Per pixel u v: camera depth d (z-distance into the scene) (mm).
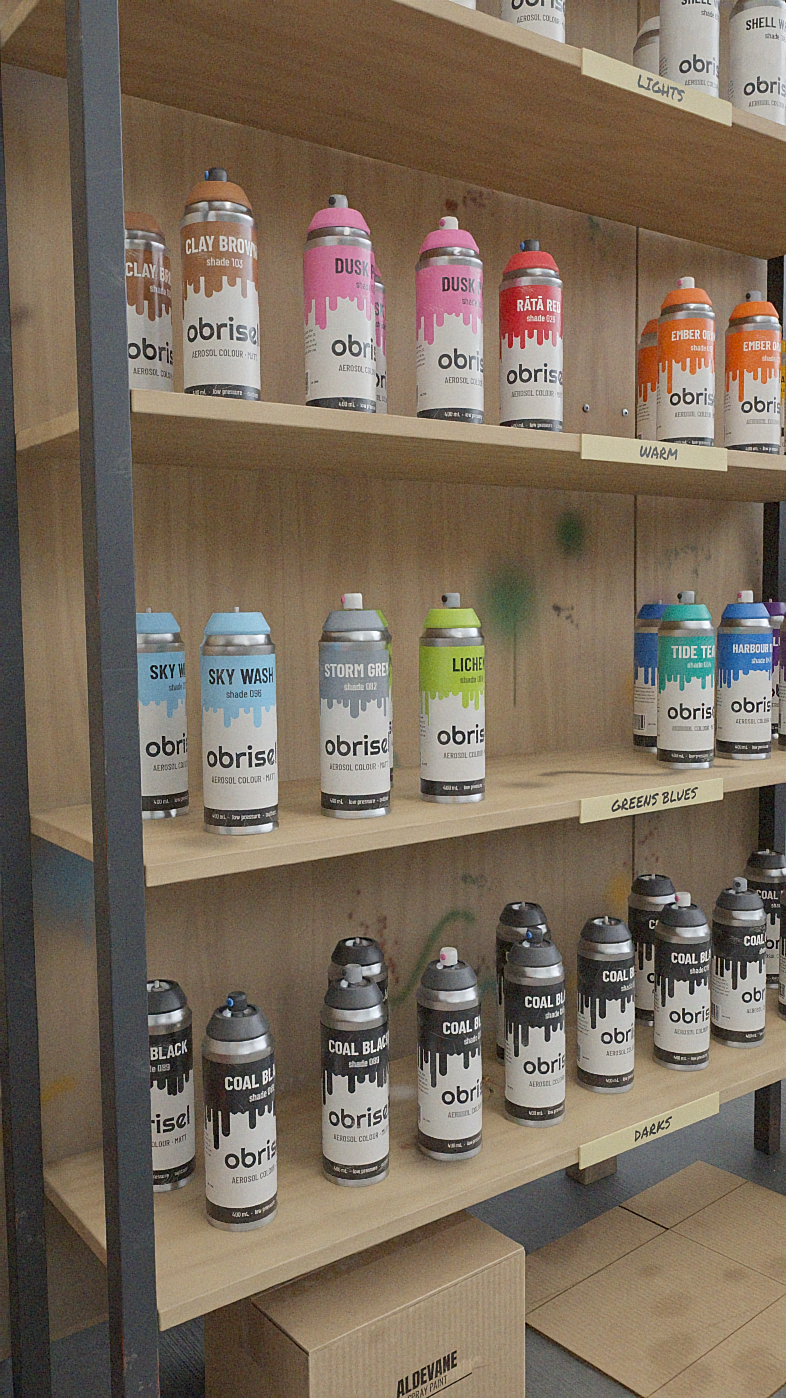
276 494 1287
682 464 1210
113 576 858
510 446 1077
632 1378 1297
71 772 1169
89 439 848
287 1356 1066
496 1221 1640
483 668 1146
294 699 1317
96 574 852
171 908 1243
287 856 961
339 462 1184
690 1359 1328
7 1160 1125
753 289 1743
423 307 1104
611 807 1179
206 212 955
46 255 1122
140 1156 899
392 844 1023
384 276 1353
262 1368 1105
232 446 1053
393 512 1381
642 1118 1247
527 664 1522
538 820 1125
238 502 1260
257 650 987
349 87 1132
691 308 1310
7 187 1097
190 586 1233
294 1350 1055
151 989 1115
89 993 1194
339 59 1074
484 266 1439
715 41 1285
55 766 1159
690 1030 1364
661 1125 1255
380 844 1016
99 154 832
